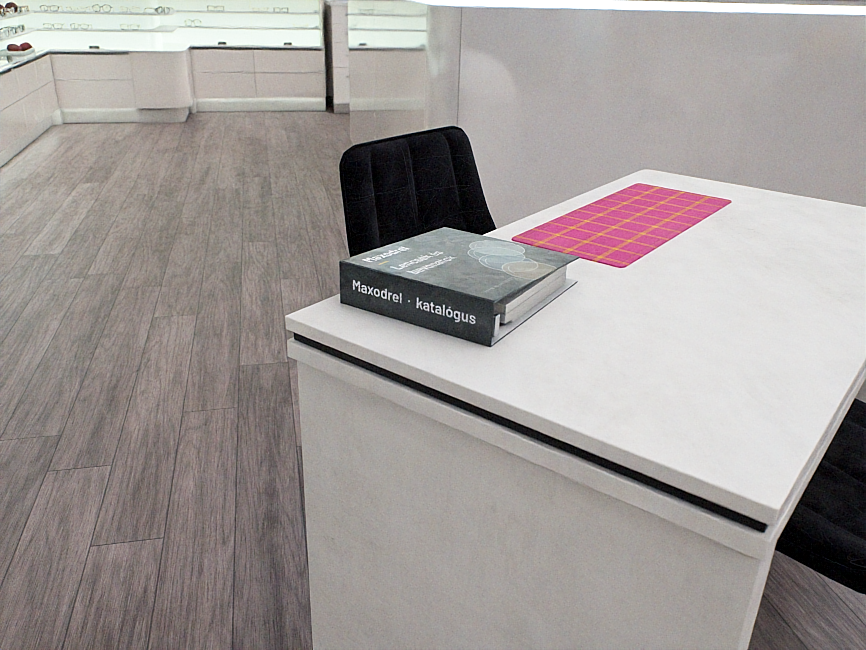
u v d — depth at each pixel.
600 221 1.361
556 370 0.849
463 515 0.895
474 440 0.844
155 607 1.502
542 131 2.860
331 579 1.113
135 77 5.841
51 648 1.405
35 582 1.553
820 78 3.017
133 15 5.871
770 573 1.637
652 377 0.840
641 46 2.807
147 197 4.120
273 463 1.948
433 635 1.005
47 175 4.480
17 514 1.741
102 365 2.394
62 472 1.888
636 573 0.765
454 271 0.968
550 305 1.015
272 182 4.481
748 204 1.503
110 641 1.423
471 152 1.680
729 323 0.979
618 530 0.762
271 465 1.940
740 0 2.809
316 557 1.119
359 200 1.434
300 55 6.480
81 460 1.936
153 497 1.810
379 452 0.952
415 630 1.026
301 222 3.795
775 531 0.664
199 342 2.559
